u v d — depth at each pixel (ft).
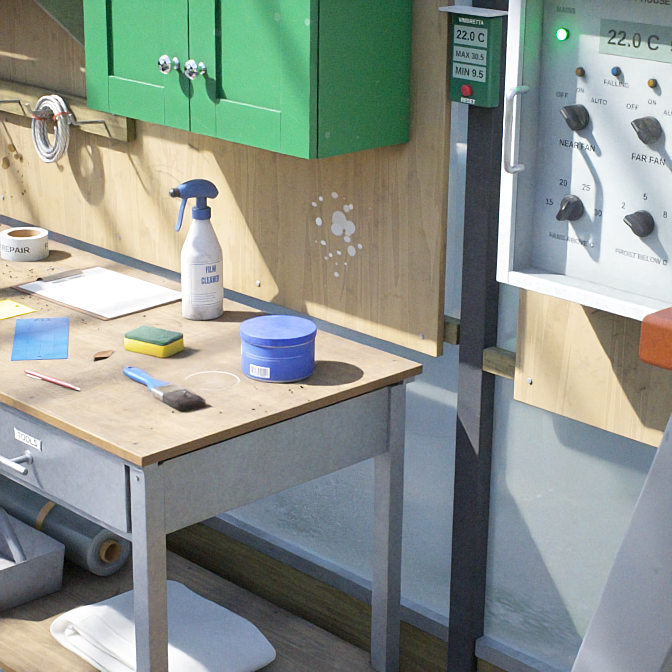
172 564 11.665
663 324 3.307
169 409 8.928
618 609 3.558
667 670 3.525
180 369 9.548
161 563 8.653
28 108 11.489
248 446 8.948
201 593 11.249
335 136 8.954
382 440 9.737
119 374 9.453
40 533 11.383
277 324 9.497
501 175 8.256
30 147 12.201
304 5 8.629
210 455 8.760
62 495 9.029
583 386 8.845
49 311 10.577
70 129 11.780
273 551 11.299
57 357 9.710
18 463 9.139
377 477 9.897
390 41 9.082
